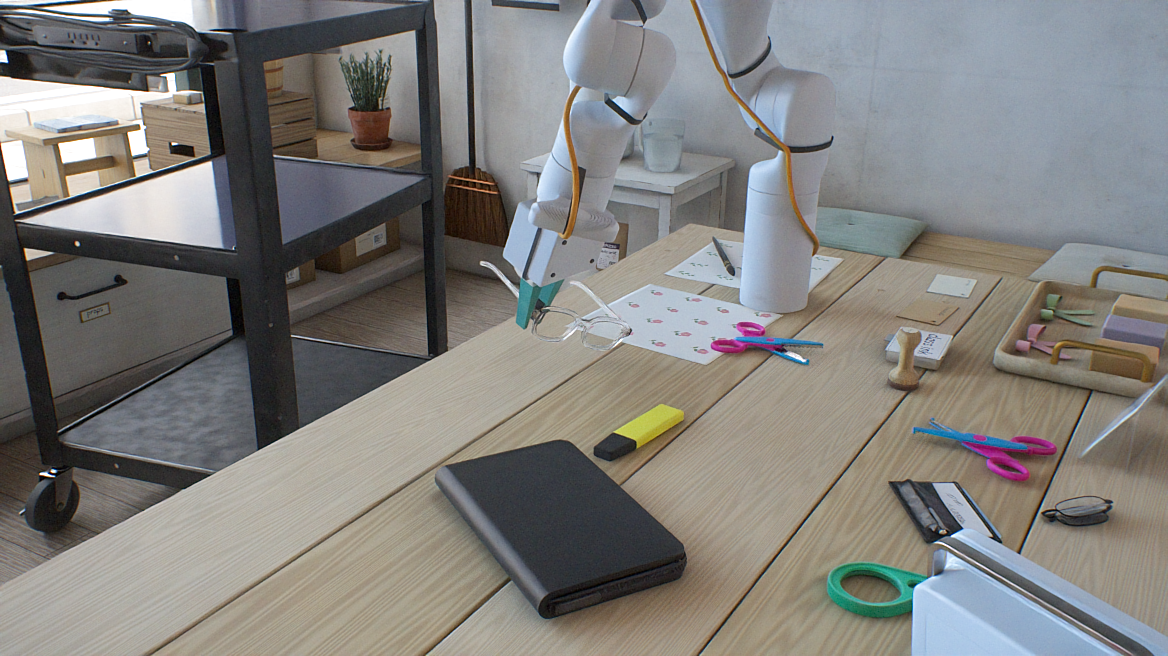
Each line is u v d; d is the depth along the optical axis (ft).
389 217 7.411
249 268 6.190
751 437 3.755
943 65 9.092
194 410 7.754
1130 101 8.492
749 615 2.838
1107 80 8.525
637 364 4.325
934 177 9.413
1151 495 3.449
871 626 2.808
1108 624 2.216
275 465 3.534
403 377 4.178
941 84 9.147
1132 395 4.088
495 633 2.752
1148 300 4.776
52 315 8.563
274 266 6.228
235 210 6.080
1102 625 2.157
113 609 2.839
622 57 3.355
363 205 7.256
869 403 4.022
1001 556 2.402
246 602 2.866
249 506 3.301
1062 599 2.229
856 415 3.928
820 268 5.461
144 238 6.410
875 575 2.993
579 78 3.405
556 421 3.849
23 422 8.694
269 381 6.443
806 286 4.892
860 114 9.568
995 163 9.125
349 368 8.457
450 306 11.474
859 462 3.607
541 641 2.725
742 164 10.289
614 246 10.633
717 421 3.865
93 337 8.910
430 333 8.593
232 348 8.802
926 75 9.185
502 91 11.443
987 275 5.393
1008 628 2.309
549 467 3.366
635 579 2.886
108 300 8.953
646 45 3.370
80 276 8.694
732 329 4.682
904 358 4.111
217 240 6.484
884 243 8.736
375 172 8.112
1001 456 3.599
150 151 10.779
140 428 7.493
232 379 8.247
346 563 3.030
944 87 9.142
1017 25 8.721
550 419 3.863
